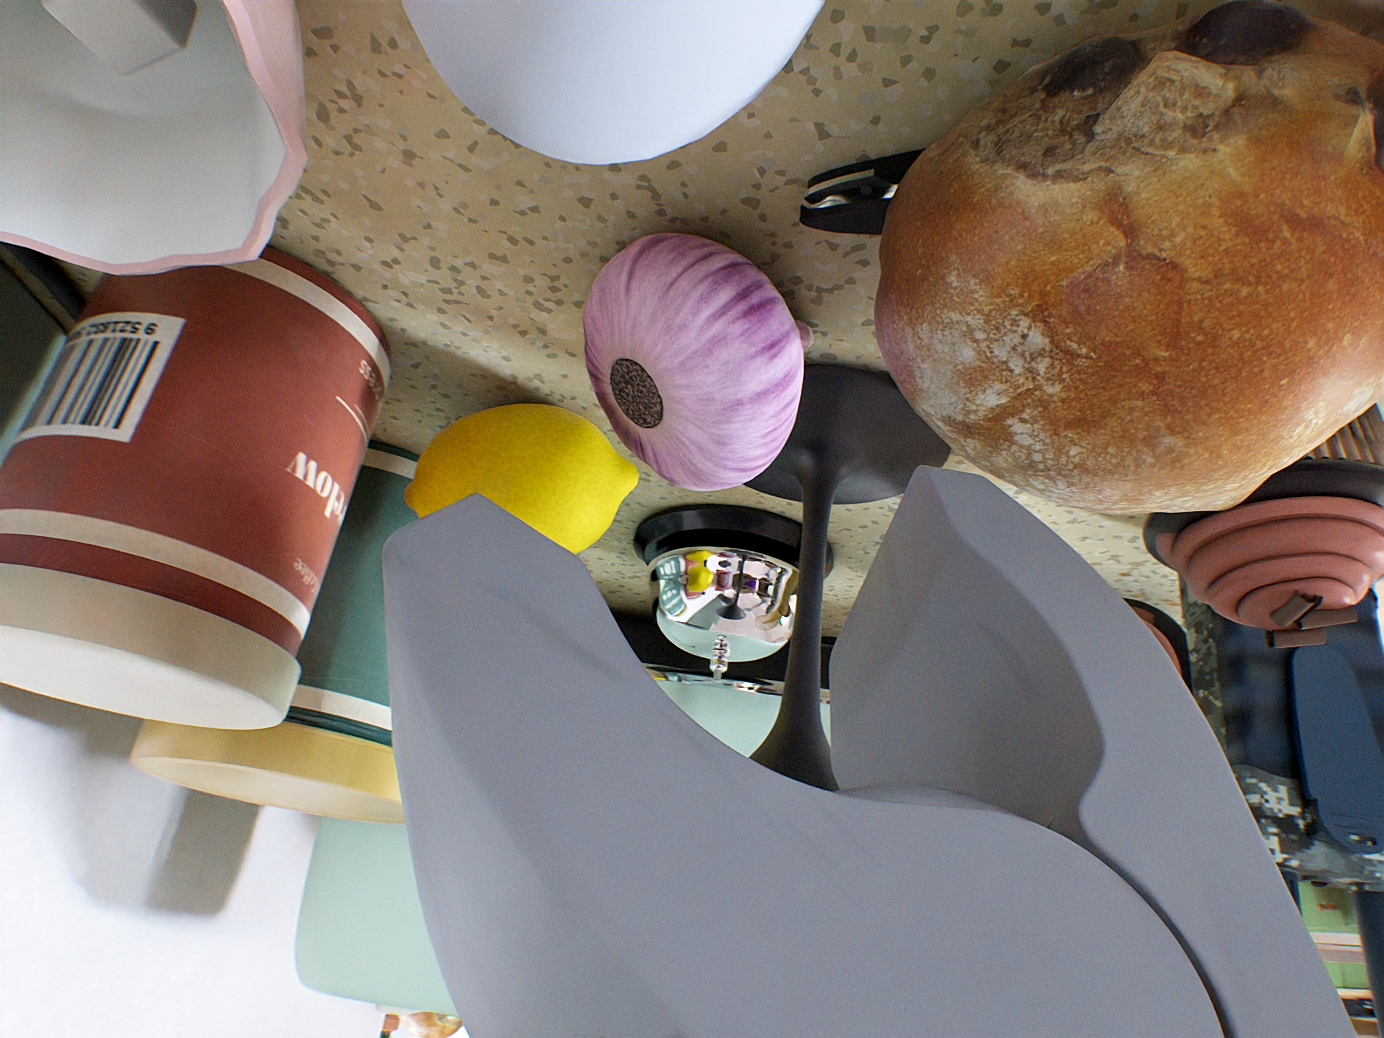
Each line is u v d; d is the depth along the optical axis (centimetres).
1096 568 36.7
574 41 11.6
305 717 30.6
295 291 25.7
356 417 27.2
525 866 9.7
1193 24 15.3
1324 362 15.0
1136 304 14.9
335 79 20.5
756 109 19.7
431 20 12.5
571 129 13.2
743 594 35.7
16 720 34.1
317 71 20.4
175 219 18.6
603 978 9.4
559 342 28.1
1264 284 14.2
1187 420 15.7
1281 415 15.6
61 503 21.6
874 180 20.3
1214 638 30.2
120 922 42.9
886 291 18.3
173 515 22.2
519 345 28.5
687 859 9.6
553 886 9.4
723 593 35.6
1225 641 29.6
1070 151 15.3
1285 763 27.6
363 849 42.4
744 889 9.5
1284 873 26.9
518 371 29.8
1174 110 14.2
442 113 20.9
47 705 35.7
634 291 21.3
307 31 19.5
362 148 22.2
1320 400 15.5
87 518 21.5
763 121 19.9
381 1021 91.5
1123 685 12.5
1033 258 15.6
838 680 20.3
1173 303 14.7
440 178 22.7
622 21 11.4
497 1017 13.0
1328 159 13.8
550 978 10.6
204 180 18.5
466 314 27.4
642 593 45.7
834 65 18.5
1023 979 9.3
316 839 44.1
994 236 15.8
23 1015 36.9
